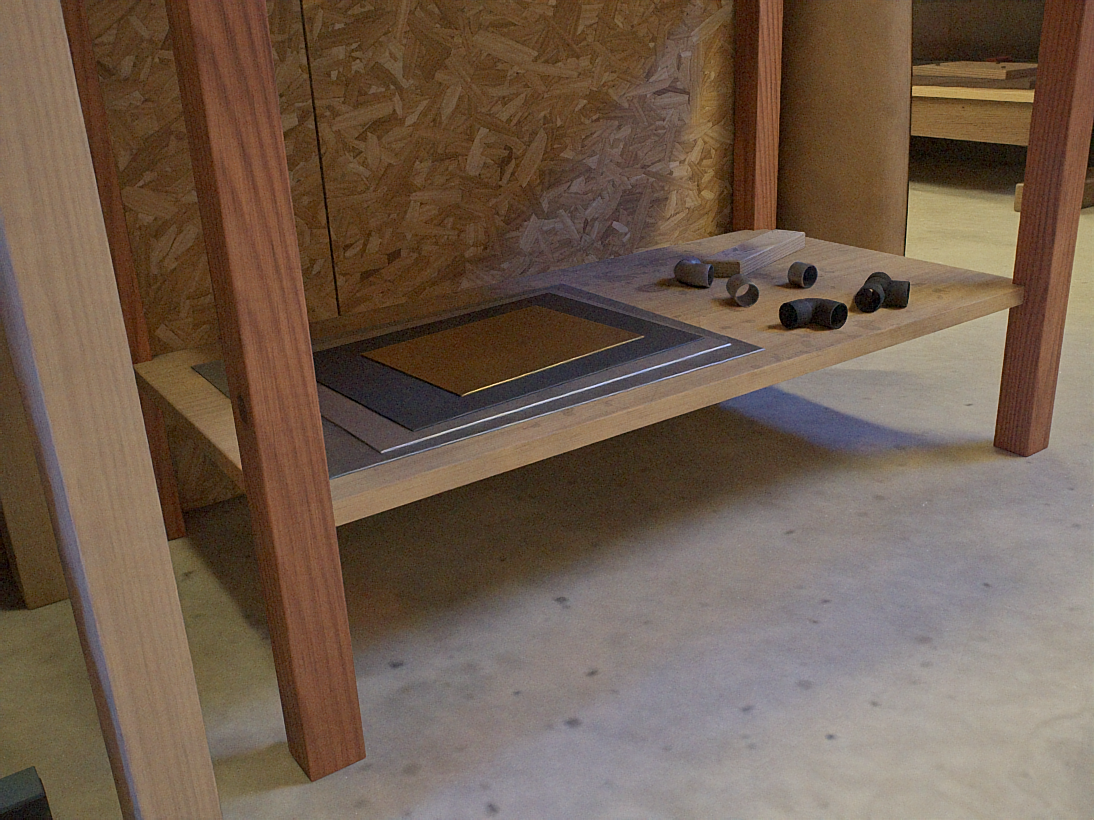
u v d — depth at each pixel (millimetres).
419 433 752
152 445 969
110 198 890
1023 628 809
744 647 802
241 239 558
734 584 887
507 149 1151
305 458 616
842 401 1263
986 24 2764
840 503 1016
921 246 1972
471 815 650
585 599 876
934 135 2383
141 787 541
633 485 1074
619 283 1126
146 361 945
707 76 1283
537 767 688
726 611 850
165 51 925
